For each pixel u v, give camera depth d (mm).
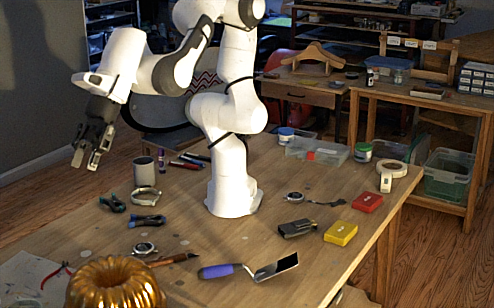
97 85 1176
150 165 1904
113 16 6121
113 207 1762
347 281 2792
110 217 1739
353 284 2767
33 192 3734
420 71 3401
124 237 1629
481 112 2914
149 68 1247
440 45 3244
